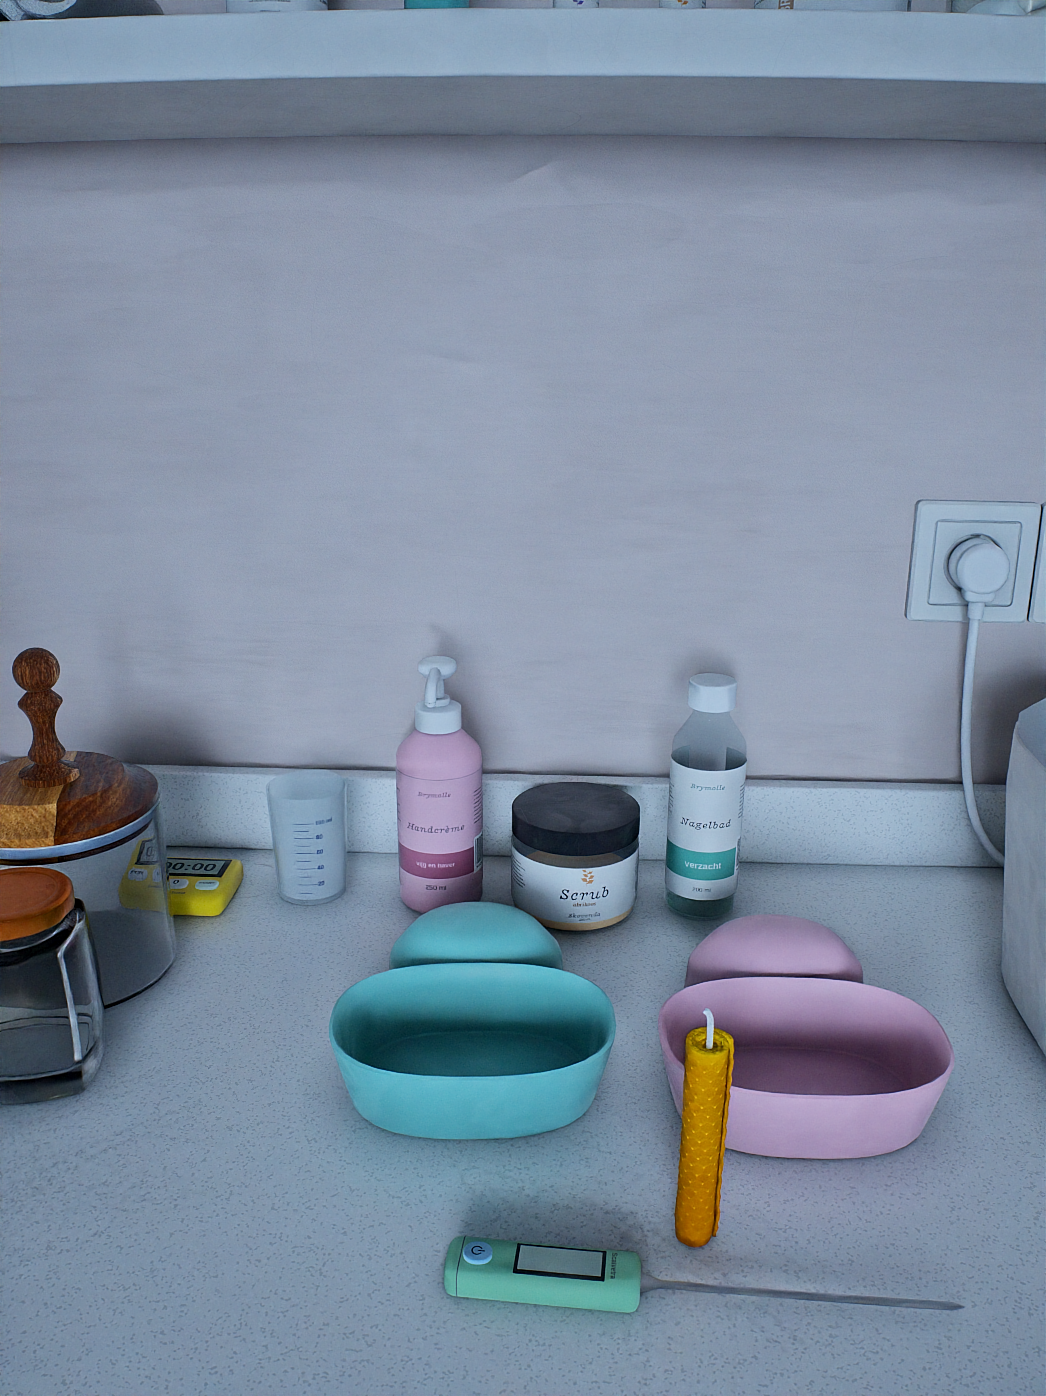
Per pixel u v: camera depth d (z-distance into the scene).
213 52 0.547
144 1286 0.474
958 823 0.833
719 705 0.732
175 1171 0.540
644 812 0.842
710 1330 0.456
